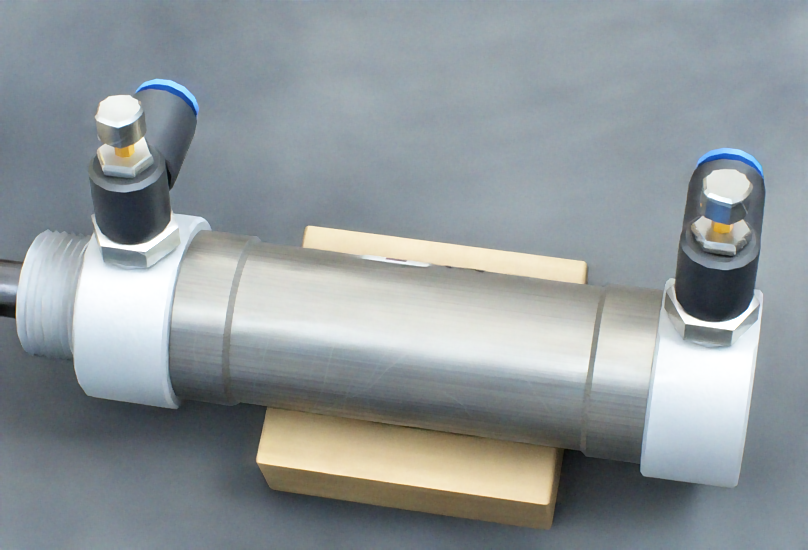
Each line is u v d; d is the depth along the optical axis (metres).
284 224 0.392
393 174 0.394
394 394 0.345
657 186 0.389
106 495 0.375
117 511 0.373
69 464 0.377
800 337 0.375
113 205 0.337
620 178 0.390
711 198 0.315
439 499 0.359
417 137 0.397
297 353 0.345
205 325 0.346
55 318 0.354
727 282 0.323
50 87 0.407
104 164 0.334
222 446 0.376
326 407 0.351
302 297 0.345
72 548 0.371
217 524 0.371
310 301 0.345
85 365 0.350
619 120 0.394
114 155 0.335
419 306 0.343
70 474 0.377
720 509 0.365
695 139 0.392
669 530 0.364
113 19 0.412
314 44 0.406
